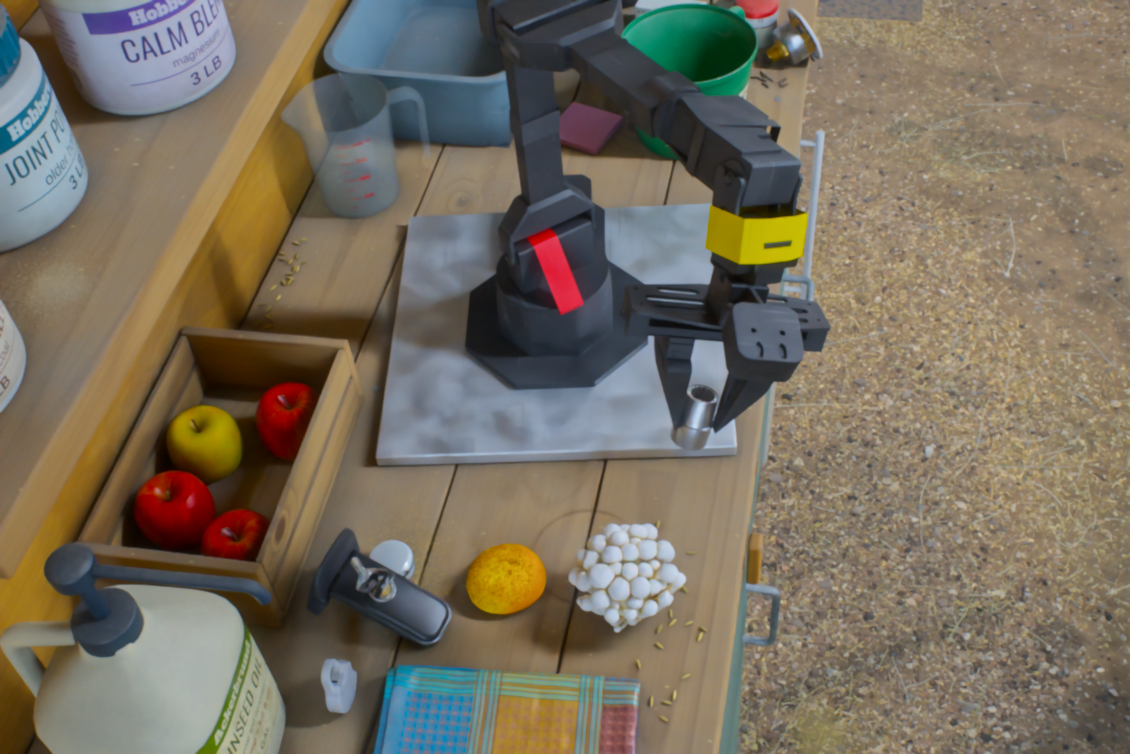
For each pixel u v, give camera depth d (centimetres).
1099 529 227.6
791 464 242.3
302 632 122.6
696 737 112.6
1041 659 212.1
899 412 248.6
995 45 323.5
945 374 254.0
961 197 287.4
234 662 102.8
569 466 133.3
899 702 209.0
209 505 127.3
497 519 129.6
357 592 119.8
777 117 168.7
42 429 75.7
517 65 107.4
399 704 114.7
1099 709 205.6
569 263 137.1
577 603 122.4
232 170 93.9
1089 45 320.6
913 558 226.6
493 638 120.6
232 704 102.7
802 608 221.8
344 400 134.9
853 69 321.6
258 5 104.5
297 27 102.4
